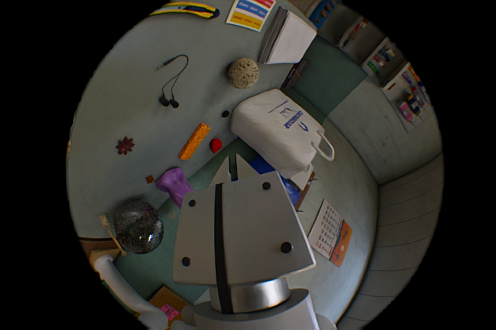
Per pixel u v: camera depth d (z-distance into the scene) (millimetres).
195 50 111
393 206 741
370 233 741
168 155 255
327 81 861
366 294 365
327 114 1107
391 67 300
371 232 752
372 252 662
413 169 610
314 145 378
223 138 473
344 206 717
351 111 902
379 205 947
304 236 55
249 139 402
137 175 191
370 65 407
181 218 75
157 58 78
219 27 96
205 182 487
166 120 179
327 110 1076
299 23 138
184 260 51
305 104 1072
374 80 526
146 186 241
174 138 235
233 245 58
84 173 55
